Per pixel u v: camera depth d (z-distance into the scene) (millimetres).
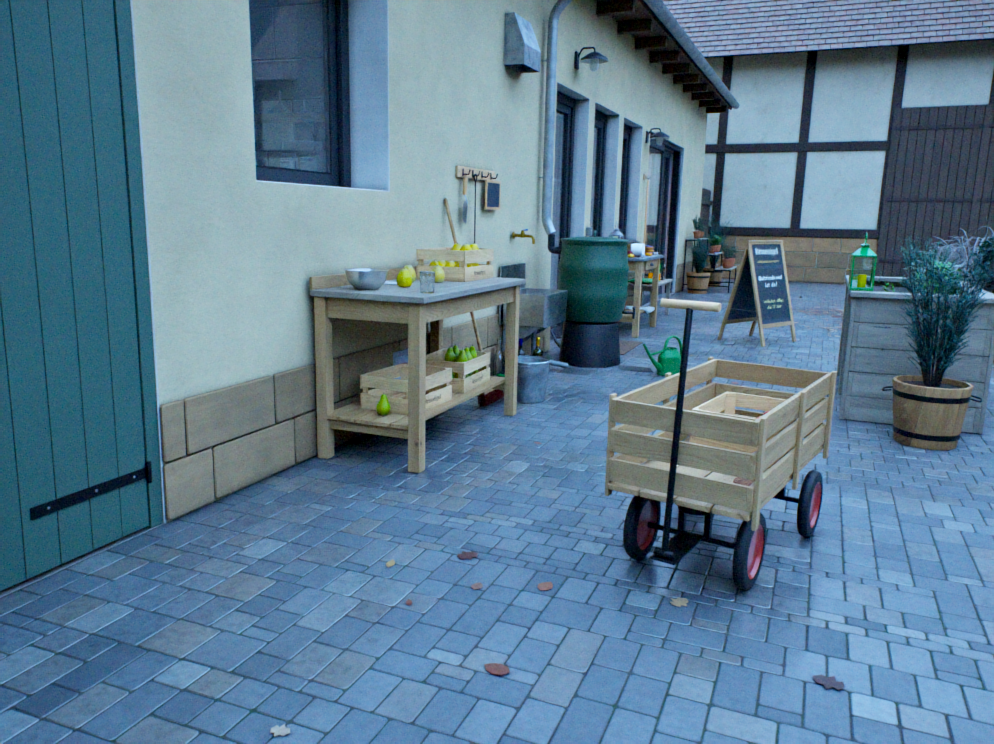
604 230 9020
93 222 2633
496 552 2828
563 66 6842
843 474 3807
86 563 2684
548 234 6553
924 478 3779
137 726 1851
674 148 12092
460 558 2773
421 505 3272
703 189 15457
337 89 4284
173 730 1838
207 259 3112
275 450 3587
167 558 2730
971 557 2901
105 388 2736
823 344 7880
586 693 2007
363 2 4211
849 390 4829
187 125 2958
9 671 2063
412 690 2003
